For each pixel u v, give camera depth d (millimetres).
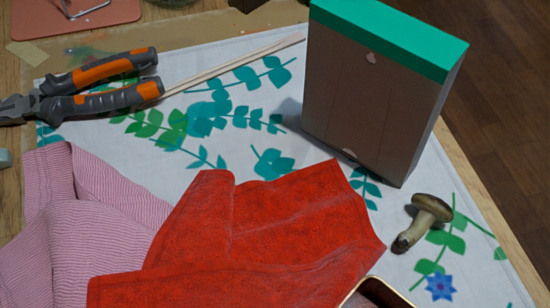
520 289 424
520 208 1317
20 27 588
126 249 406
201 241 412
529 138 1441
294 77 552
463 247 444
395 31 362
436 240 448
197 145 501
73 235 401
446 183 480
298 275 402
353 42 380
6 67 558
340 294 364
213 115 522
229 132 510
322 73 428
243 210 456
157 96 512
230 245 417
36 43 578
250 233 434
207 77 544
